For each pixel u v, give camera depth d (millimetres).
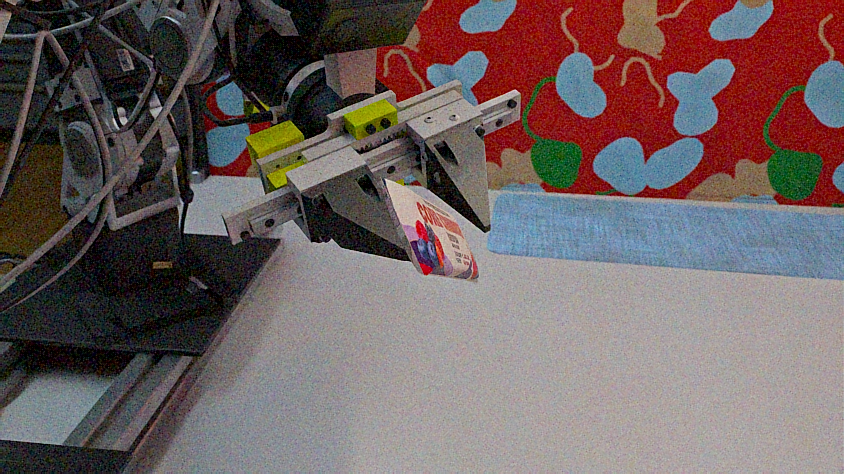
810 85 995
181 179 2450
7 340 657
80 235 694
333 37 430
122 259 693
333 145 445
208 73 548
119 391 596
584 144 1065
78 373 686
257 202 429
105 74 645
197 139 1112
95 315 669
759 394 666
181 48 533
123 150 640
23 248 2914
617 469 579
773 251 926
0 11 378
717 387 675
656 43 997
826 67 983
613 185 1085
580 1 986
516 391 667
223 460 584
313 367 698
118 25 654
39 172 3678
